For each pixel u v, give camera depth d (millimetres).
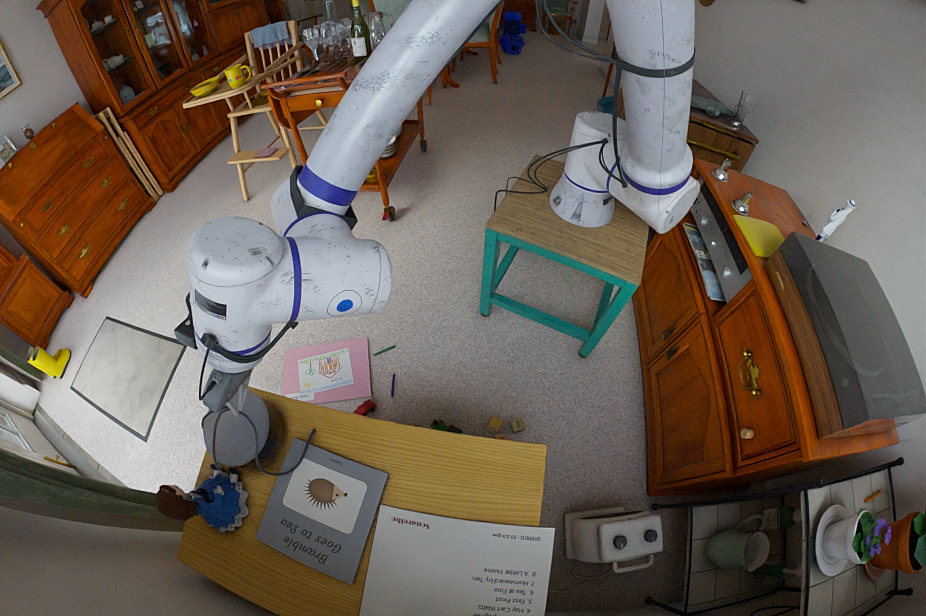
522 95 2580
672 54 298
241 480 517
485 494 530
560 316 1282
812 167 695
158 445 921
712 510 679
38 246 920
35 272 996
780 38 678
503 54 3489
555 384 1125
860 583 211
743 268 652
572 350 1199
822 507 331
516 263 1433
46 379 989
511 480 544
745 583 533
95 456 834
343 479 531
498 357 1185
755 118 964
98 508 305
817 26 476
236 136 1443
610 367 1157
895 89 284
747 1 780
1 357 680
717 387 664
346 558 450
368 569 445
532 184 995
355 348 1190
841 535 252
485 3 288
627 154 585
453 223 1575
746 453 524
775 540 585
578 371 1151
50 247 1009
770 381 503
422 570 449
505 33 3313
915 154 285
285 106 1051
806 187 738
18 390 774
